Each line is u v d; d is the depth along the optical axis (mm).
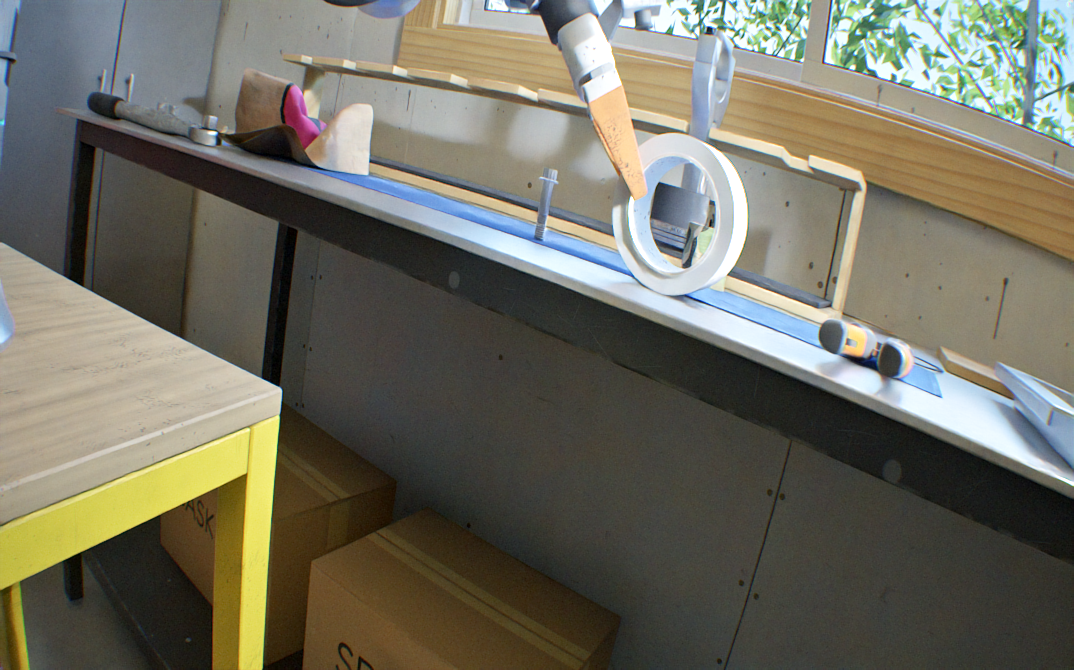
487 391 1410
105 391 366
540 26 1379
